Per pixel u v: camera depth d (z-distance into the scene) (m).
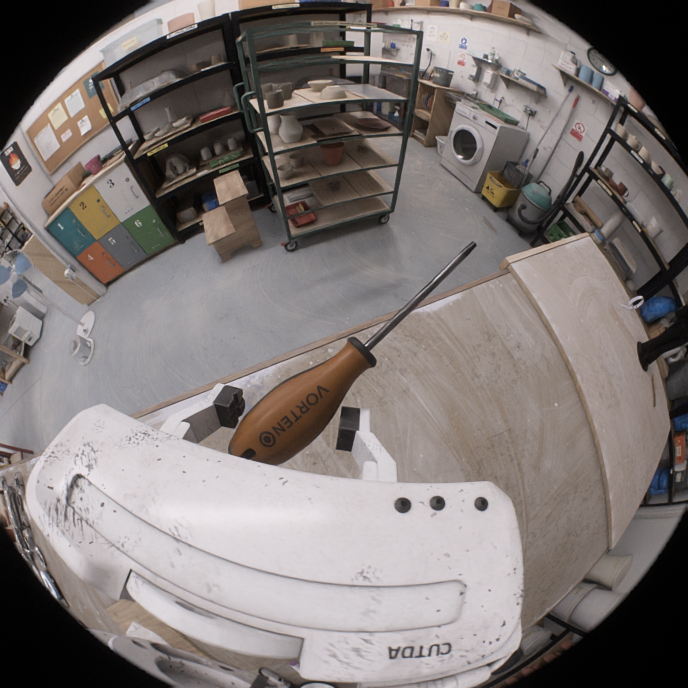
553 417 0.381
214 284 1.602
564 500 0.304
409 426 0.392
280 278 1.605
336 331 1.453
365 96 0.882
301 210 1.621
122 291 1.626
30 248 0.715
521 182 1.589
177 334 1.457
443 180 2.109
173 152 1.346
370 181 1.570
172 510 0.054
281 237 1.756
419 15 1.038
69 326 1.512
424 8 0.823
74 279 1.273
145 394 1.293
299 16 0.635
